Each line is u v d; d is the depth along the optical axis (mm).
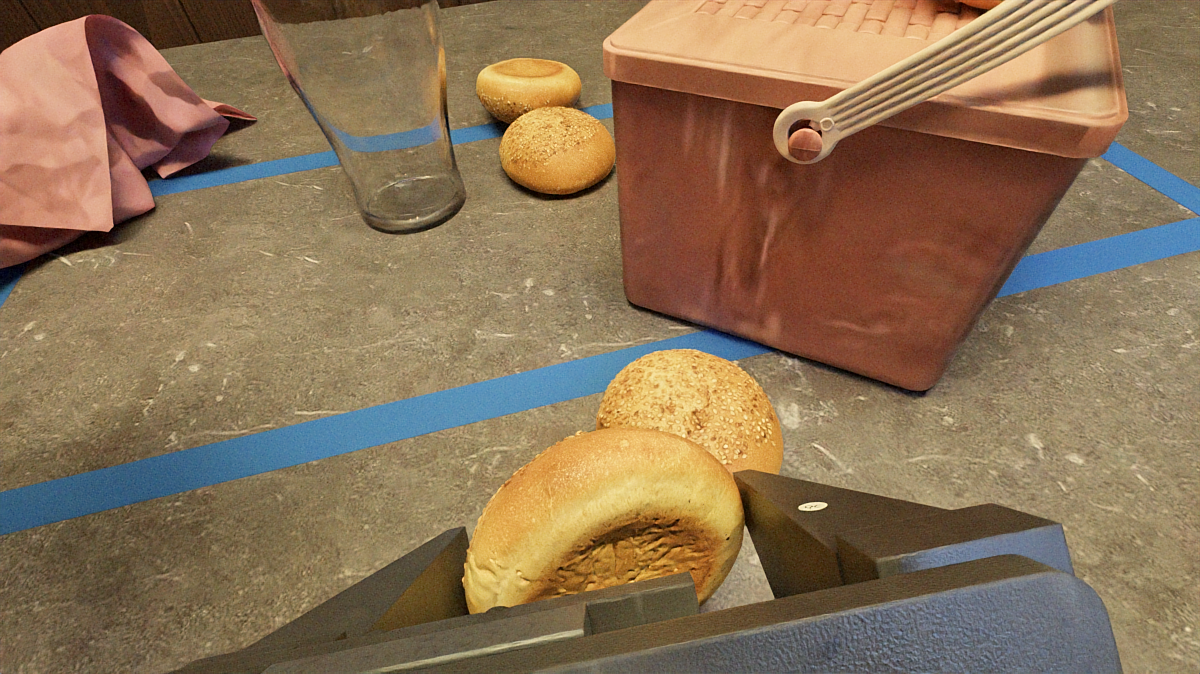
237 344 297
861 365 252
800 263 230
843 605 57
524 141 358
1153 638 186
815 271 229
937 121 170
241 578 215
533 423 255
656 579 75
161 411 271
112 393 280
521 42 544
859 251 214
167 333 306
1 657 201
